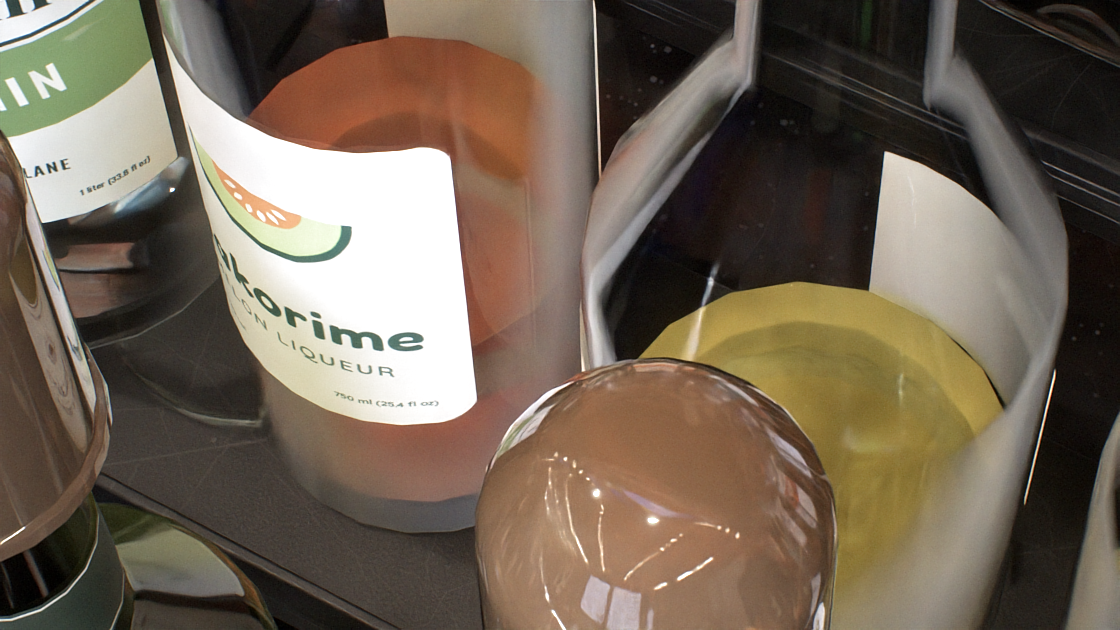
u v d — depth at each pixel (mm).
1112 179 555
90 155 601
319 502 644
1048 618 625
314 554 638
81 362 663
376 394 584
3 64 568
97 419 655
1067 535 635
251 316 585
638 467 532
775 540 524
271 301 569
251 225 547
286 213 534
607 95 815
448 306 558
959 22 580
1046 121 568
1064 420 761
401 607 631
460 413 593
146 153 612
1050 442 646
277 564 629
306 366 584
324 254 542
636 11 595
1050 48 576
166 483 647
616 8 598
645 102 814
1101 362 769
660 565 557
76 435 654
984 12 581
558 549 637
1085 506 638
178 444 652
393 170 516
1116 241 571
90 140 597
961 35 578
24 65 570
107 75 584
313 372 585
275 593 635
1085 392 765
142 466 649
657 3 589
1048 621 625
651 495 535
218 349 663
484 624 628
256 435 652
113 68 584
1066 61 574
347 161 514
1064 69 573
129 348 664
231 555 631
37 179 602
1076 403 764
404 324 560
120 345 665
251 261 561
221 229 565
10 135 588
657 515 540
